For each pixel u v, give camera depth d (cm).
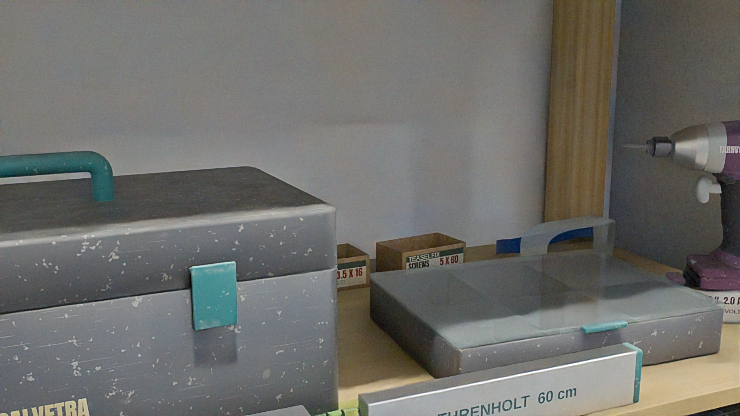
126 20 106.2
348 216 124.4
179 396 62.4
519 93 132.4
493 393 68.5
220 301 61.2
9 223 60.5
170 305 60.8
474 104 129.4
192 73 110.9
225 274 60.9
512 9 128.8
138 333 60.1
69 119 105.8
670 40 127.2
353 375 81.6
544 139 136.1
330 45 118.0
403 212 128.1
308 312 65.8
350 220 124.7
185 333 61.7
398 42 122.1
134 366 60.5
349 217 124.5
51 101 104.5
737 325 95.1
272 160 117.8
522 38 130.6
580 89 126.6
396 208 127.4
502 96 131.2
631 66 135.8
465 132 129.8
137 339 60.2
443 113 127.5
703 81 121.8
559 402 71.6
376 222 126.5
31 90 103.3
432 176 128.9
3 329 56.0
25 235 56.9
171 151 111.8
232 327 63.2
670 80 127.9
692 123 124.5
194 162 113.4
